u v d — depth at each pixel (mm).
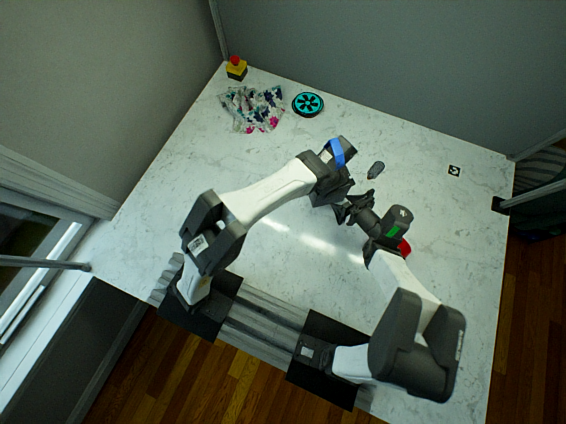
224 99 954
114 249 754
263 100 933
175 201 811
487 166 881
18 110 553
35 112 585
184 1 865
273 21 799
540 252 1675
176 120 1084
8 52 500
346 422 1333
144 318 1488
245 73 992
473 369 664
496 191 848
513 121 770
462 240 786
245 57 988
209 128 912
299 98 931
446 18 603
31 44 529
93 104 710
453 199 834
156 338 1453
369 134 917
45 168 639
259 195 359
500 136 837
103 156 810
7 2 470
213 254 334
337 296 721
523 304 1558
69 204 764
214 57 1158
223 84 985
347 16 693
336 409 1352
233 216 331
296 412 1344
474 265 759
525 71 635
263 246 767
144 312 1489
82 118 696
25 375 808
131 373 1390
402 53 723
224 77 997
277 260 753
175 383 1378
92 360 1204
